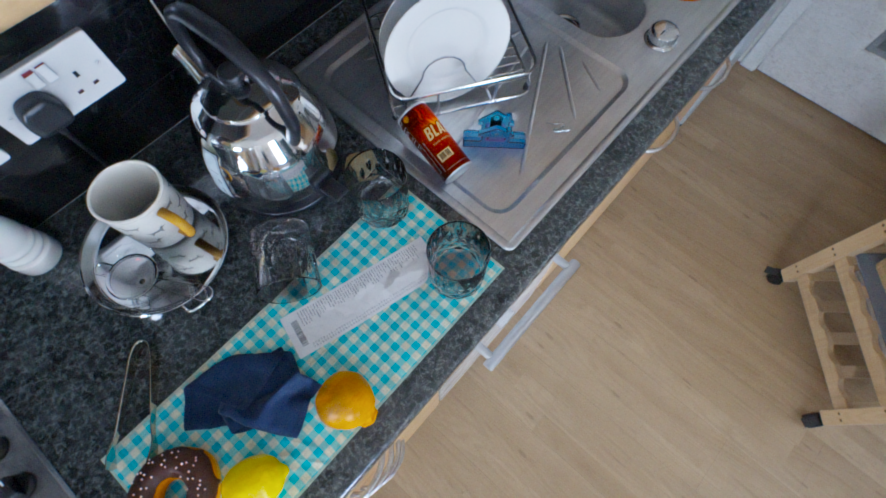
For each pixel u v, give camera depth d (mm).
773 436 1473
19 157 623
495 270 691
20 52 551
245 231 709
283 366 627
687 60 841
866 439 1475
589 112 802
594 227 1724
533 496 1401
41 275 679
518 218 722
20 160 626
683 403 1504
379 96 807
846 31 1689
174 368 635
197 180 739
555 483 1415
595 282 1647
